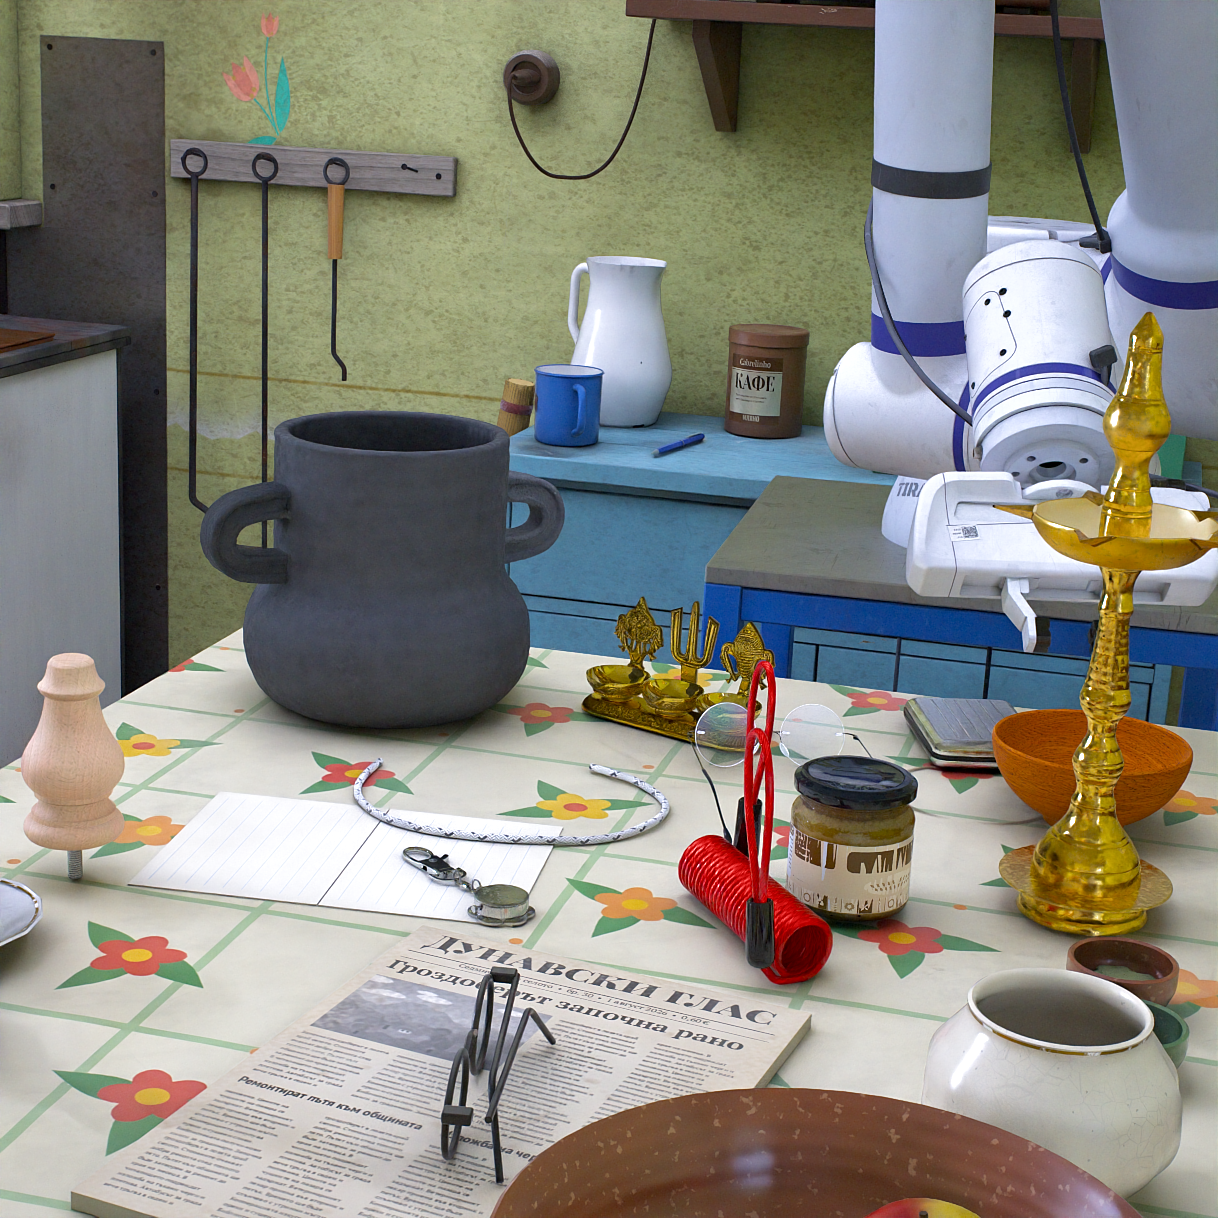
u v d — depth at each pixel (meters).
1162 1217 0.852
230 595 2.950
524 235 2.714
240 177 2.779
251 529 2.917
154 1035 0.962
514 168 2.696
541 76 2.627
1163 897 1.128
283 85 2.749
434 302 2.768
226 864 1.158
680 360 2.700
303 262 2.802
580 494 2.396
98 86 2.816
